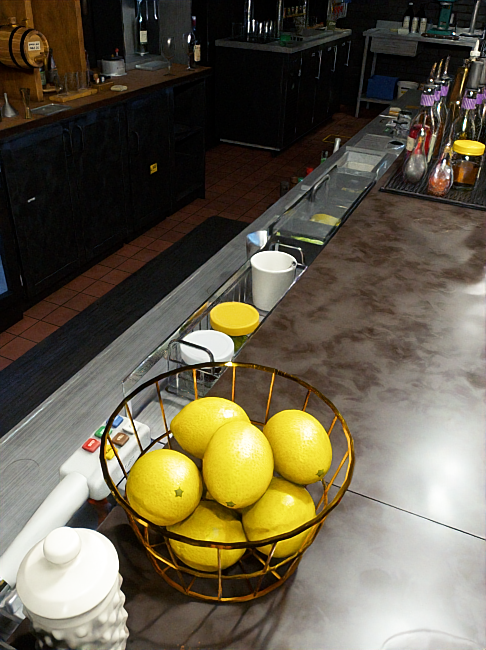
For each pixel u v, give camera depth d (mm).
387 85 6245
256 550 501
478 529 527
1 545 823
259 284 946
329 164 2407
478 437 631
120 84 3088
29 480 927
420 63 6444
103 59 3299
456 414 662
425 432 635
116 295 2939
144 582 471
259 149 5249
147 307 2849
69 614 345
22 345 2548
